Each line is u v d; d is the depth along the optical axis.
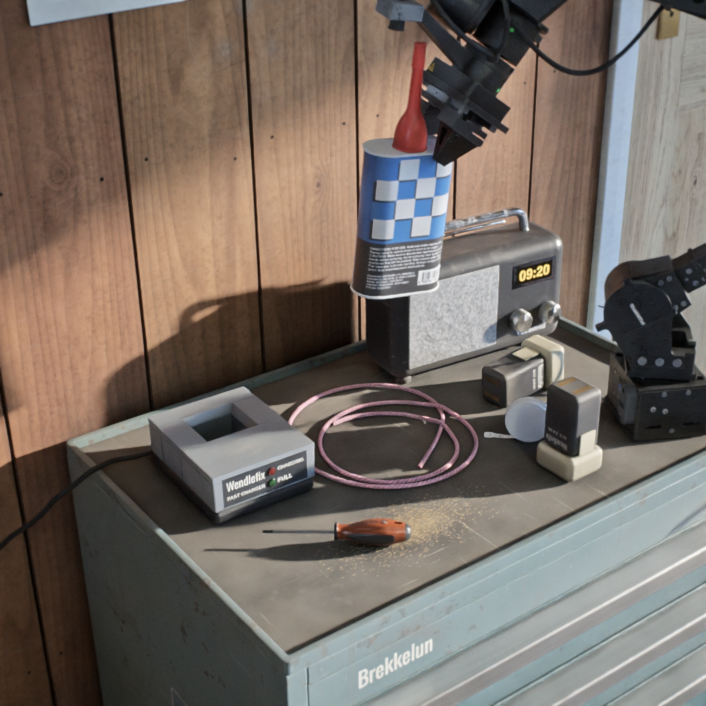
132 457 1.306
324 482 1.285
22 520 1.394
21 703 1.481
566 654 1.282
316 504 1.248
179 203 1.353
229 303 1.446
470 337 1.483
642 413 1.331
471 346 1.490
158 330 1.399
